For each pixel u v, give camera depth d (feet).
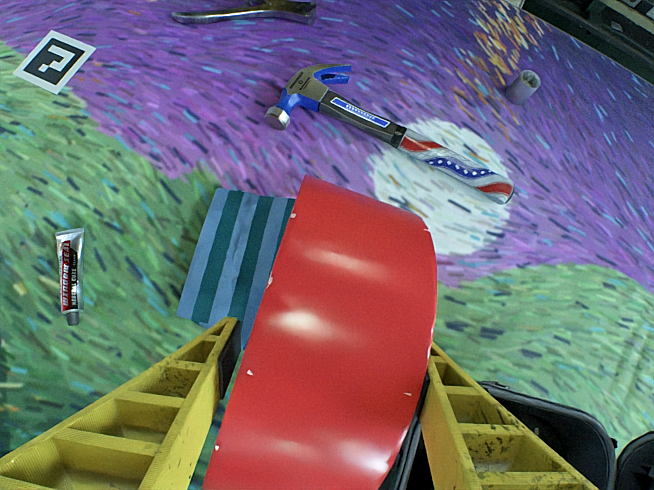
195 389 0.267
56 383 1.220
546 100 1.770
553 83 1.808
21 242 1.331
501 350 1.415
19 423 1.170
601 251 1.579
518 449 0.255
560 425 1.214
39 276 1.307
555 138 1.712
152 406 0.250
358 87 1.662
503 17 1.897
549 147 1.693
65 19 1.617
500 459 0.261
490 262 1.506
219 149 1.513
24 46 1.557
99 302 1.309
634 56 2.750
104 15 1.641
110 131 1.486
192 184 1.462
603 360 1.447
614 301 1.522
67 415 1.198
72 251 1.292
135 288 1.336
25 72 1.521
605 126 1.776
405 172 1.572
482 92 1.733
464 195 1.573
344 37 1.733
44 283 1.303
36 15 1.610
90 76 1.546
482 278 1.484
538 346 1.434
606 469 1.061
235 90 1.594
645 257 1.599
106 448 0.209
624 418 1.391
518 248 1.536
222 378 0.315
